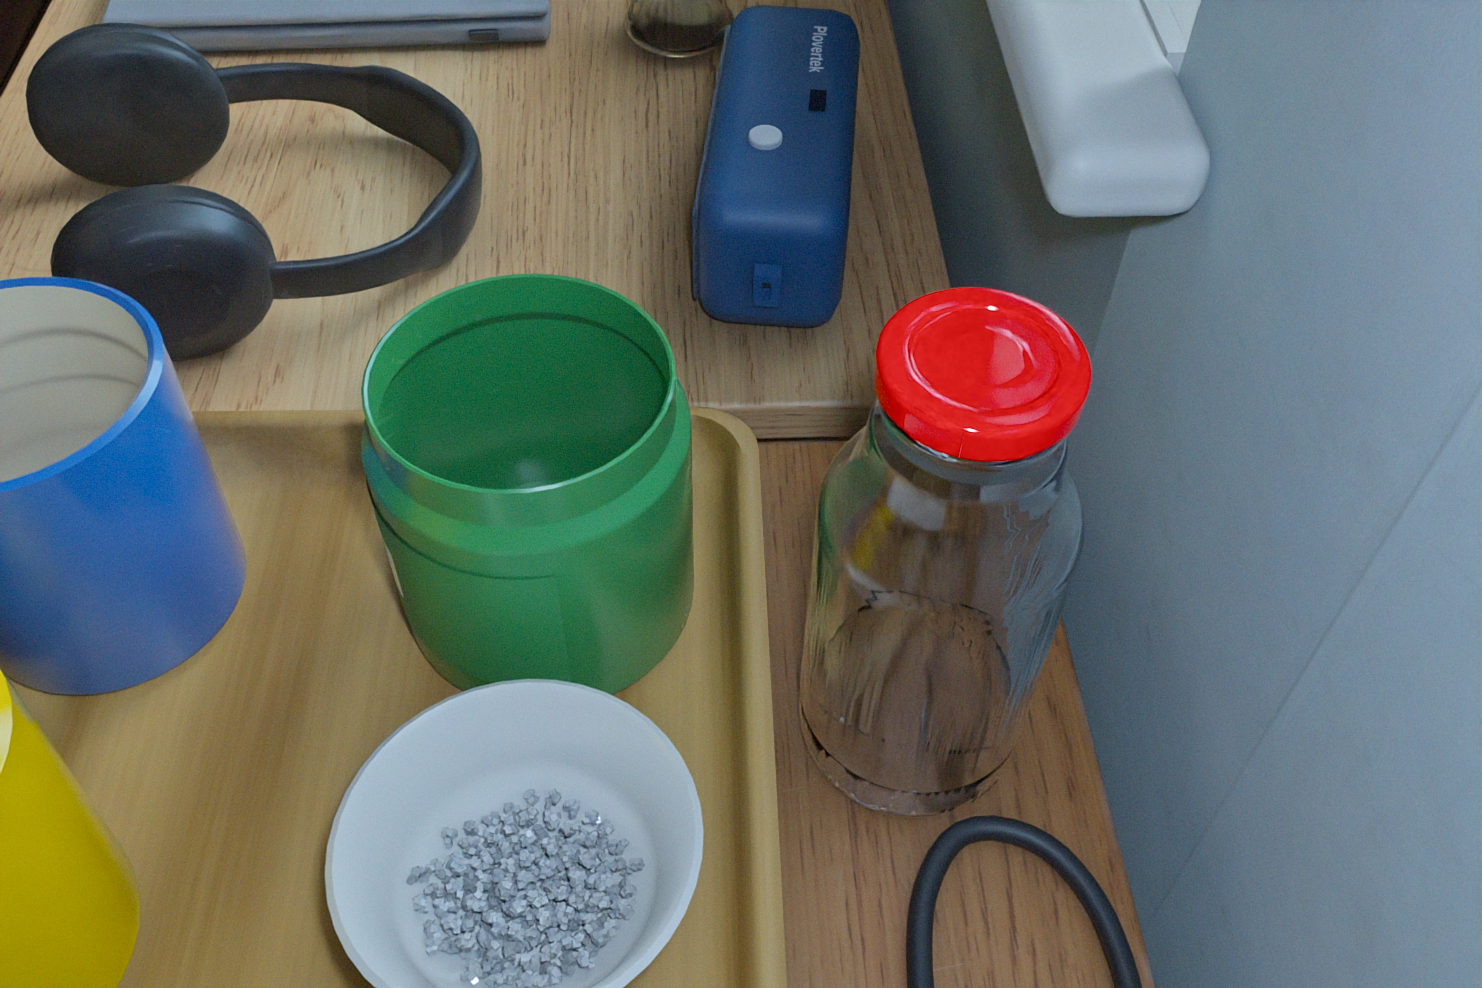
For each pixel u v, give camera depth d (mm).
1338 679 306
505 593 350
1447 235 260
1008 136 593
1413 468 273
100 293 373
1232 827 368
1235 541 360
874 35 732
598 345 400
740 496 426
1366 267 290
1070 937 364
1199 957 395
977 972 358
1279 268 331
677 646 414
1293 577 327
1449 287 259
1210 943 386
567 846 347
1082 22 400
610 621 372
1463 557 257
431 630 381
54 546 346
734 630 403
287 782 382
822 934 364
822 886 372
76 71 580
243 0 700
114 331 383
